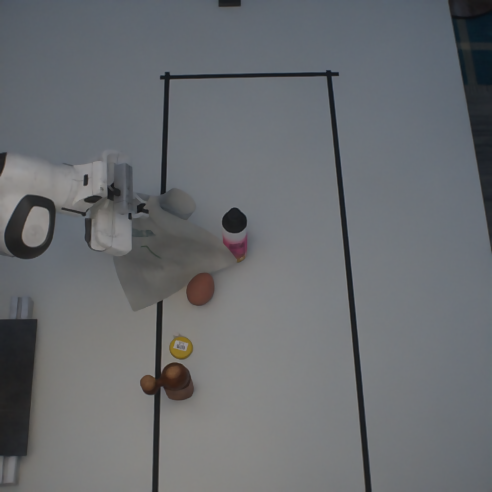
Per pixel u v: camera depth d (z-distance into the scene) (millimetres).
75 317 1635
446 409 1552
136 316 1635
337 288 1659
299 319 1631
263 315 1635
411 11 1963
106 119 1832
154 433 1536
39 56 1909
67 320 1632
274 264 1681
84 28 1944
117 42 1925
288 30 1937
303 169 1775
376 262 1682
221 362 1594
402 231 1712
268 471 1506
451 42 1923
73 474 1504
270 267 1679
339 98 1854
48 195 1255
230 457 1517
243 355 1600
